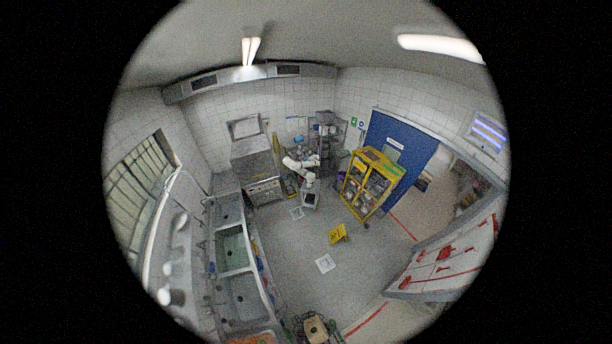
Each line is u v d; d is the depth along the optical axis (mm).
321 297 1240
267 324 528
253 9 245
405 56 634
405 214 2355
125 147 318
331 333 659
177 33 178
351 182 2451
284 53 1128
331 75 1875
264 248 1940
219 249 1232
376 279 1361
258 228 2278
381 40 505
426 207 2382
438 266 644
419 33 220
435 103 912
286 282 1454
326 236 2173
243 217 1601
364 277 1438
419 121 1214
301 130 2867
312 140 3219
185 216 835
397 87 1318
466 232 581
